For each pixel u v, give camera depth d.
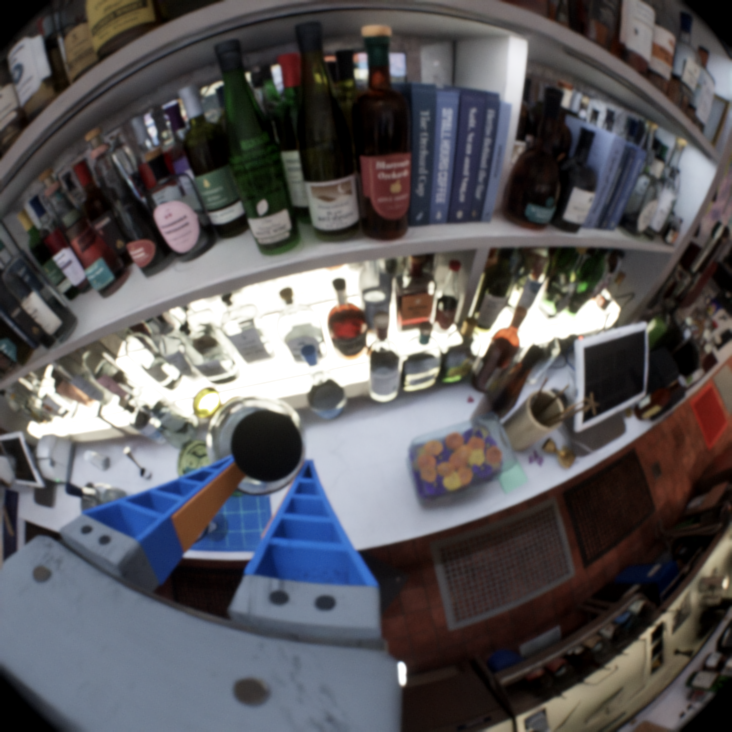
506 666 0.712
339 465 0.656
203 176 0.334
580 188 0.333
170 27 0.076
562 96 0.212
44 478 0.562
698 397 1.546
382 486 0.621
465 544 1.350
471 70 0.287
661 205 0.344
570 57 0.163
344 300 0.576
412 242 0.395
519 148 0.383
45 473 0.513
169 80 0.230
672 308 0.528
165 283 0.399
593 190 0.328
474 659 0.882
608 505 1.295
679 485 1.183
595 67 0.141
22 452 0.446
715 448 1.203
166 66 0.156
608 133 0.252
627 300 0.728
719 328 0.789
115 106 0.197
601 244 0.435
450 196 0.379
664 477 1.271
